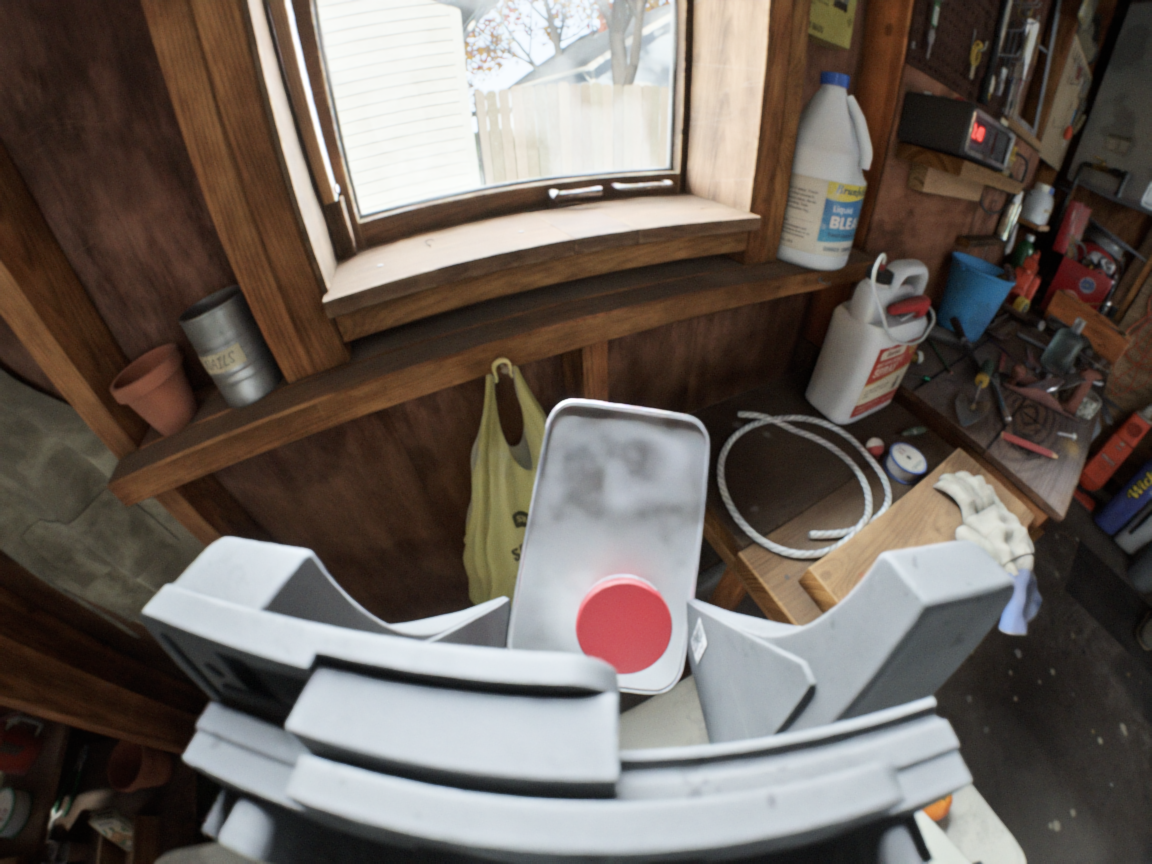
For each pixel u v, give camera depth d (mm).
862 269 613
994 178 494
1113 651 827
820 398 681
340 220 388
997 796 646
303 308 329
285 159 245
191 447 298
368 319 370
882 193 573
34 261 173
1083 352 846
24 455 240
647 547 146
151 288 287
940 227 734
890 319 558
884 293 515
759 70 371
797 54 362
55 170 167
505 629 135
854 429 661
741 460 619
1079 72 610
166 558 434
